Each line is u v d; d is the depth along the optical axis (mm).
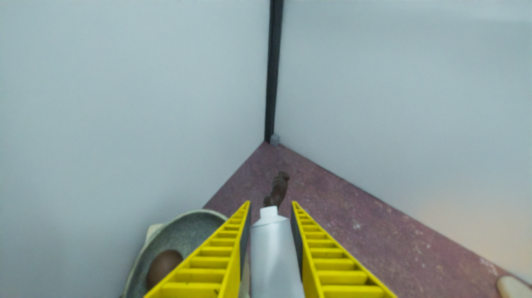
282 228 159
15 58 182
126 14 247
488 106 362
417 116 435
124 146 293
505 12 310
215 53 397
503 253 438
